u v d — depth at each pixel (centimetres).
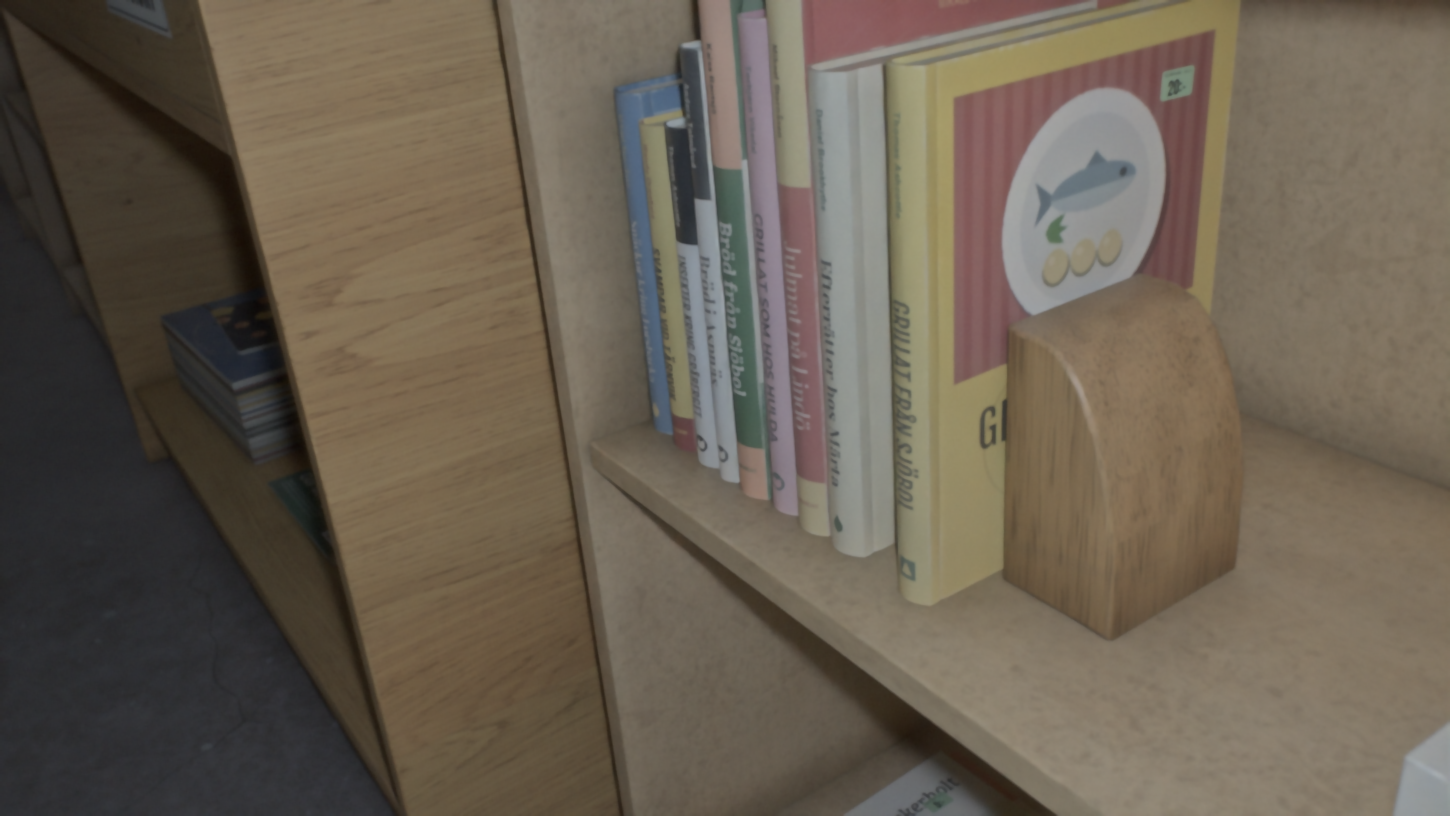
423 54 72.0
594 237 70.9
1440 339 60.9
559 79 66.6
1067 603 55.3
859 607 57.7
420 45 71.8
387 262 74.9
